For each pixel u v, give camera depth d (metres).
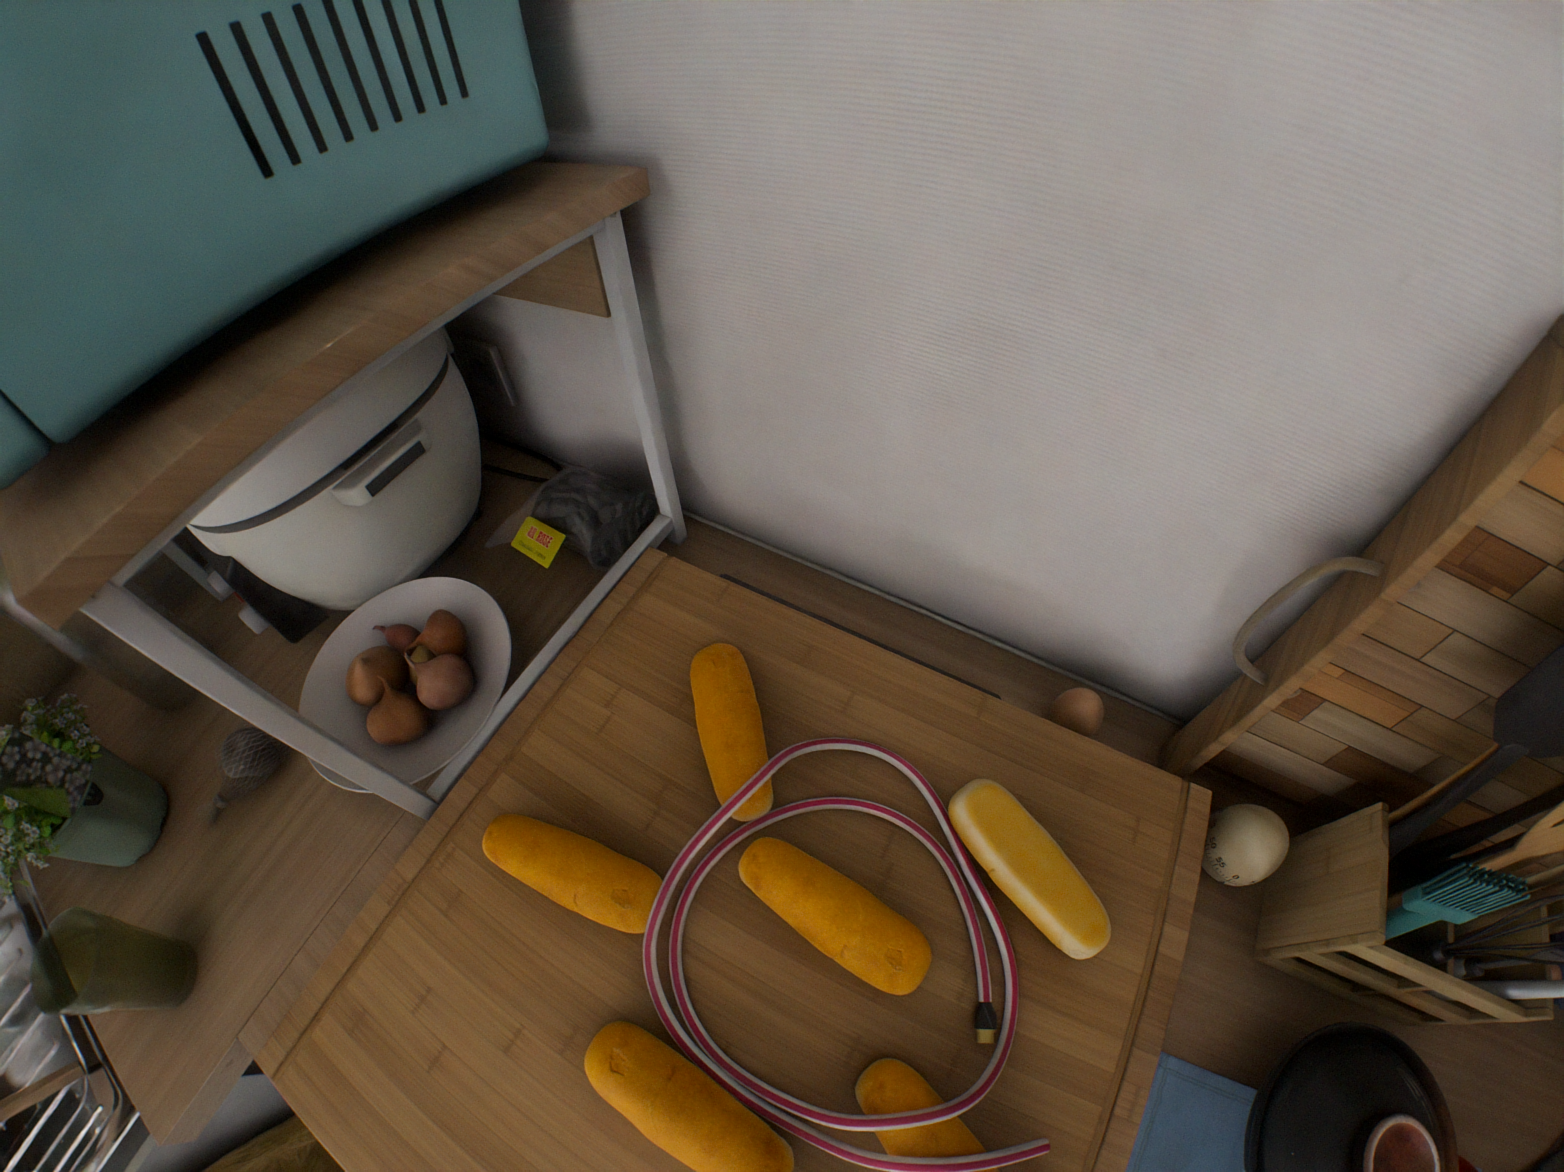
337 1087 0.272
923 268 0.306
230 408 0.179
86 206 0.129
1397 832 0.273
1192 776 0.420
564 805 0.390
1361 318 0.201
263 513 0.388
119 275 0.148
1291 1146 0.221
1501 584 0.215
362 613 0.505
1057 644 0.481
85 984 0.321
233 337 0.219
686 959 0.330
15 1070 0.285
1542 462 0.175
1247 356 0.245
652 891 0.331
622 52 0.281
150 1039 0.306
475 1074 0.285
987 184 0.254
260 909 0.378
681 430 0.529
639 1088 0.259
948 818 0.370
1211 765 0.420
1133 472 0.329
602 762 0.409
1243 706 0.339
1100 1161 0.247
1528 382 0.160
